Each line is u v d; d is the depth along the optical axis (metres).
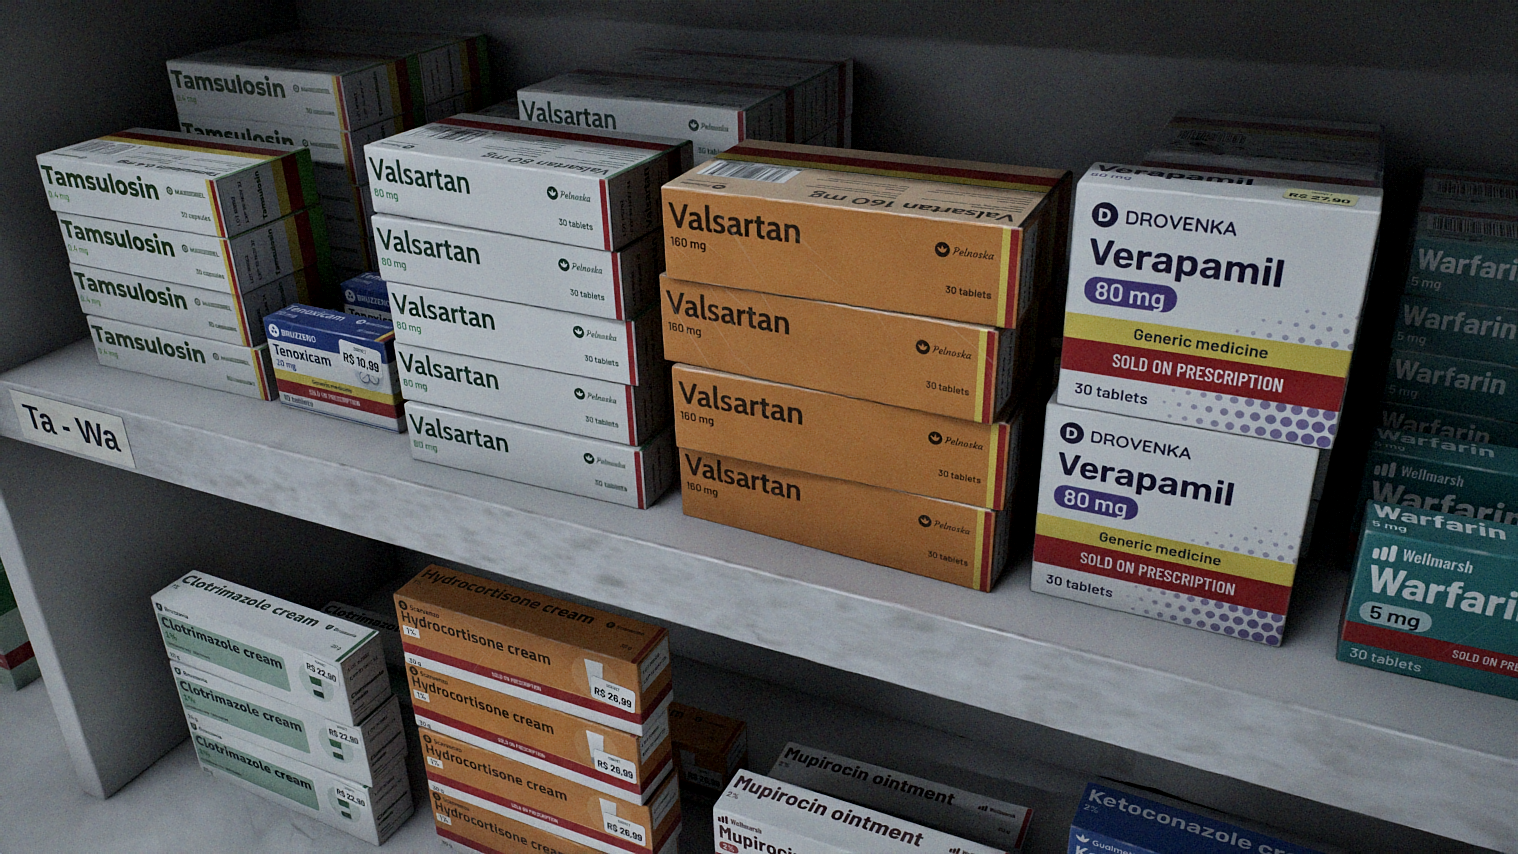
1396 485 0.384
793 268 0.376
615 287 0.409
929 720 0.696
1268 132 0.458
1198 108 0.501
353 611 0.745
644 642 0.523
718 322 0.398
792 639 0.411
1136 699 0.363
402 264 0.446
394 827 0.637
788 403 0.398
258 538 0.726
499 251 0.424
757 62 0.541
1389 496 0.387
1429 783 0.333
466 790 0.598
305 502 0.493
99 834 0.641
